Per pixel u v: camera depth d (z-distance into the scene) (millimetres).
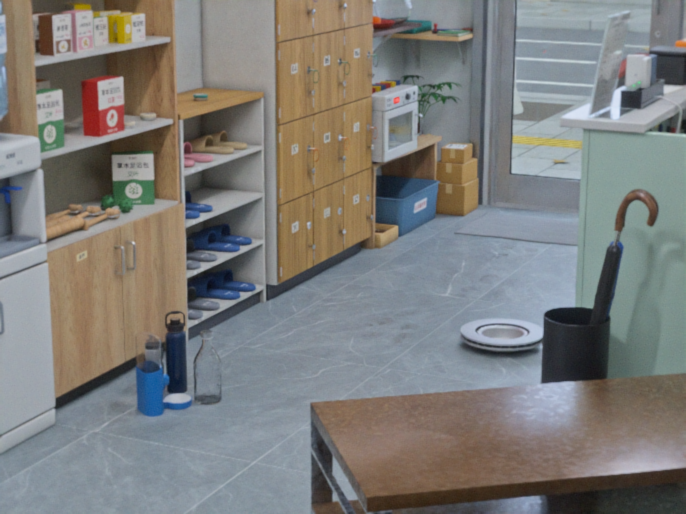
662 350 4374
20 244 4534
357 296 6196
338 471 4360
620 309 4402
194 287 5894
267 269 6096
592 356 4226
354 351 5471
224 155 5708
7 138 4439
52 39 4621
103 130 4924
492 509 3715
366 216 6830
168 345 4972
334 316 5910
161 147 5342
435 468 3266
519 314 5943
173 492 4207
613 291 4251
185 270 5438
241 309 5962
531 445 3400
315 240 6351
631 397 3718
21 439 4565
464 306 6053
